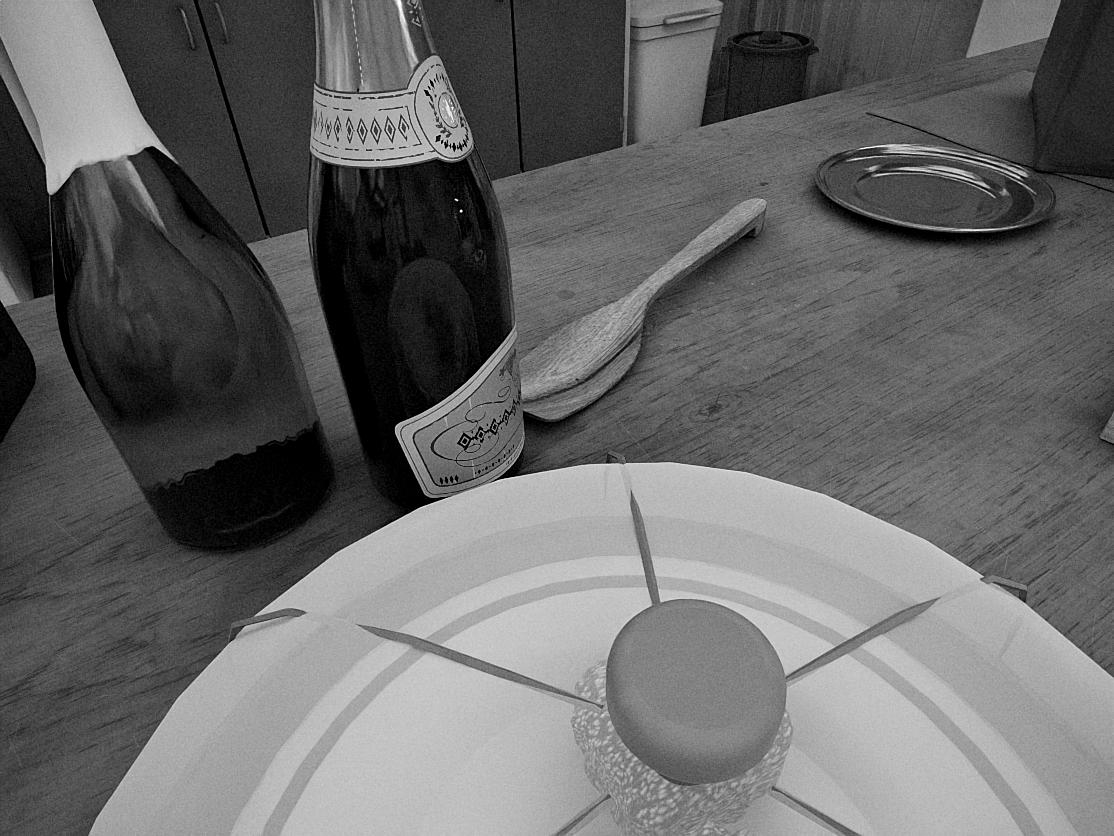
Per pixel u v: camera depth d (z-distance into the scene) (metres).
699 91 2.813
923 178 0.694
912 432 0.415
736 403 0.440
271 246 0.625
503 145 2.282
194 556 0.360
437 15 1.968
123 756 0.283
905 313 0.512
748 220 0.583
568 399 0.439
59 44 0.240
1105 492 0.375
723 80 3.491
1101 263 0.559
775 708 0.122
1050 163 0.689
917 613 0.185
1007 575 0.336
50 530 0.376
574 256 0.594
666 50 2.623
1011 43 2.259
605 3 2.209
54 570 0.356
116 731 0.291
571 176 0.727
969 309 0.514
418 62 0.261
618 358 0.468
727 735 0.118
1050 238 0.593
